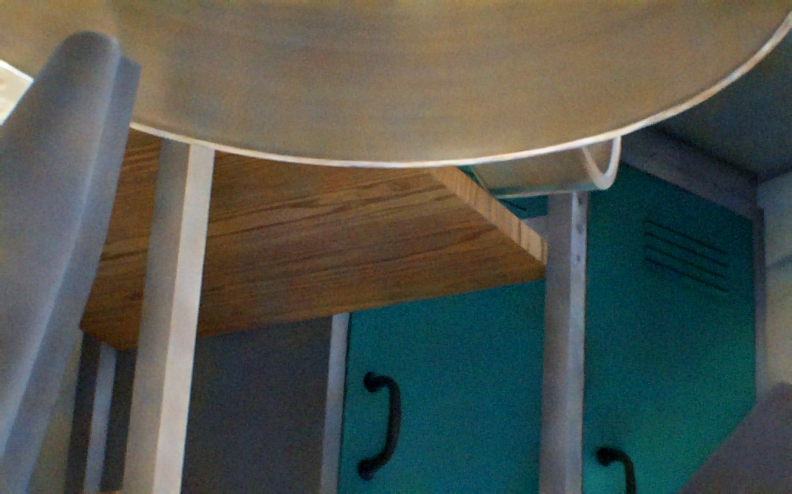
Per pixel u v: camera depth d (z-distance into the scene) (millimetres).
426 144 221
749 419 92
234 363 2107
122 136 76
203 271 1641
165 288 1132
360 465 1952
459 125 222
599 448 2164
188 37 223
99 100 76
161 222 1153
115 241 1596
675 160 2395
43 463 2278
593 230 2256
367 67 227
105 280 1670
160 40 221
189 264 1144
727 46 201
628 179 2318
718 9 205
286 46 227
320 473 1925
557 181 243
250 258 1611
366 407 1981
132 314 1736
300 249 1590
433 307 2074
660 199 2343
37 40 210
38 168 71
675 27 210
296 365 2014
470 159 219
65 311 67
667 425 2241
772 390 91
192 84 221
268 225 1552
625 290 2261
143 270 1646
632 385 2224
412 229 1543
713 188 2409
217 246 1594
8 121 73
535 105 219
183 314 1131
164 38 222
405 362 2029
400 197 1493
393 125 223
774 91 2293
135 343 1799
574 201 1605
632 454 2193
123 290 1688
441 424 2035
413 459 1999
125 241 1595
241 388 2082
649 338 2263
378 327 2021
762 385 2361
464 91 223
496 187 246
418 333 2051
